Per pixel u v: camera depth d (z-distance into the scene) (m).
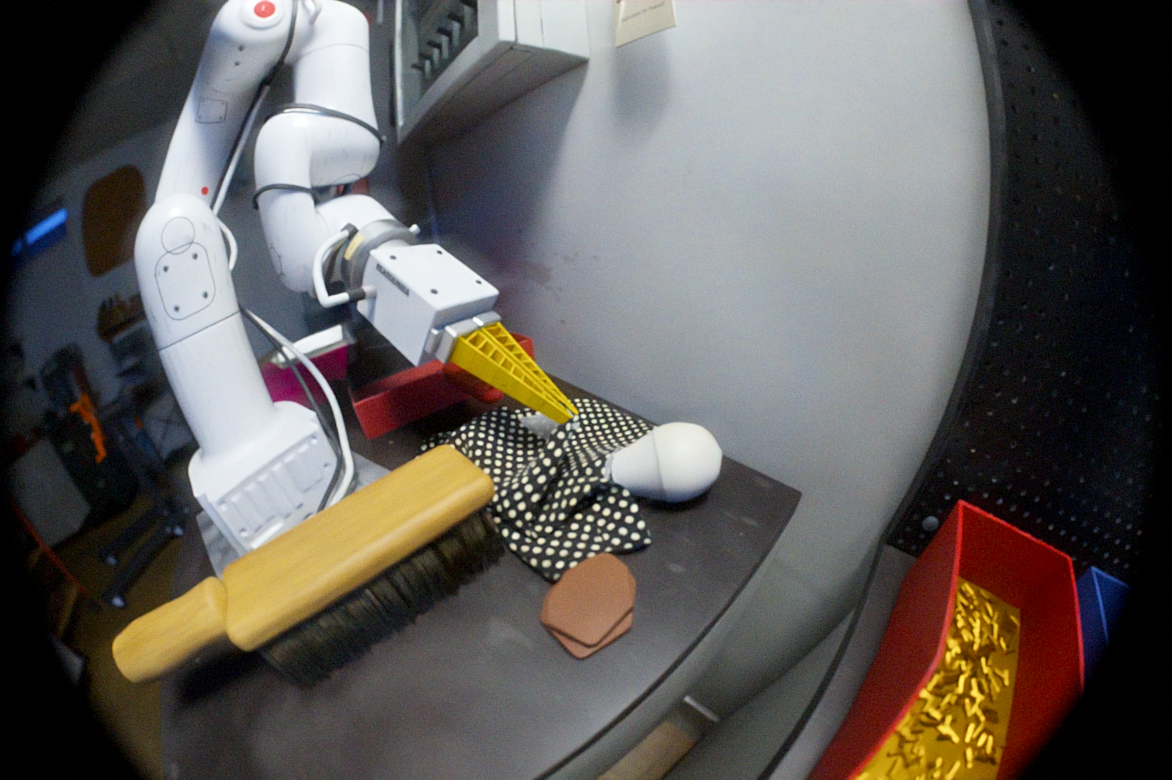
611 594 0.176
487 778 0.093
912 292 0.147
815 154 0.160
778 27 0.124
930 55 0.065
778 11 0.115
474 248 0.556
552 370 0.502
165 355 0.129
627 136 0.260
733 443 0.304
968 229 0.103
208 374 0.155
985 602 0.089
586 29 0.221
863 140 0.131
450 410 0.405
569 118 0.296
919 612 0.097
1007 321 0.087
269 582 0.118
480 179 0.465
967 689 0.057
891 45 0.080
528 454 0.285
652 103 0.227
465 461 0.211
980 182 0.084
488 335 0.264
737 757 0.193
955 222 0.108
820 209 0.175
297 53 0.141
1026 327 0.078
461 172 0.501
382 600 0.156
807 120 0.151
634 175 0.275
